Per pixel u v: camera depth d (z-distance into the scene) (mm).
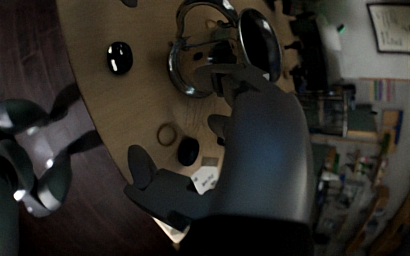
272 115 58
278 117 56
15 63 510
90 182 905
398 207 769
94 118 163
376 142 1047
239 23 118
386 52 420
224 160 57
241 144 55
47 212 259
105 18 152
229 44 139
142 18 182
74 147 808
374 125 789
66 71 759
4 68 457
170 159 229
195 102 248
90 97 158
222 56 150
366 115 945
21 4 401
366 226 1169
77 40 137
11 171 165
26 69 575
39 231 621
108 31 159
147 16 186
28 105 292
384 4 256
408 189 643
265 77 88
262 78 88
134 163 102
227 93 108
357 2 420
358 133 853
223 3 103
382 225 1002
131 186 86
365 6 390
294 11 360
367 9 390
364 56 583
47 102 704
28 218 582
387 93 786
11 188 152
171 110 225
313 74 538
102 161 957
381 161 929
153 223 1211
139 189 85
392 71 439
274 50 172
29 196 217
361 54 595
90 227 885
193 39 178
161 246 1266
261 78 88
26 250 499
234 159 53
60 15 115
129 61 175
